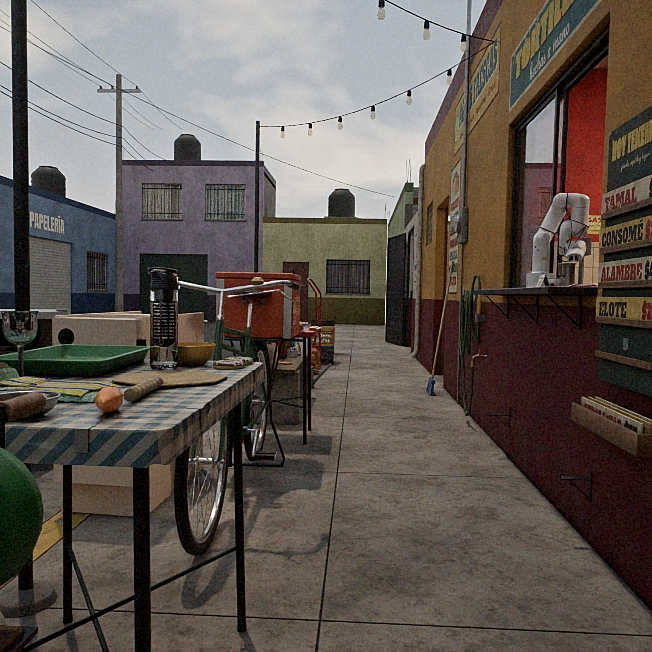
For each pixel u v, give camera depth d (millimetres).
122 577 1966
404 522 2490
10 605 1722
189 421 922
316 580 1970
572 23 2623
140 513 891
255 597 1852
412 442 3860
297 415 4311
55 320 2432
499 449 3723
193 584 1928
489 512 2625
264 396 3258
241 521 1635
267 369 3552
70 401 1015
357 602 1834
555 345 2757
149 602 904
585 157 4340
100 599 1823
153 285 1439
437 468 3285
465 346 4704
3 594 1772
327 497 2780
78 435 822
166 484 2715
